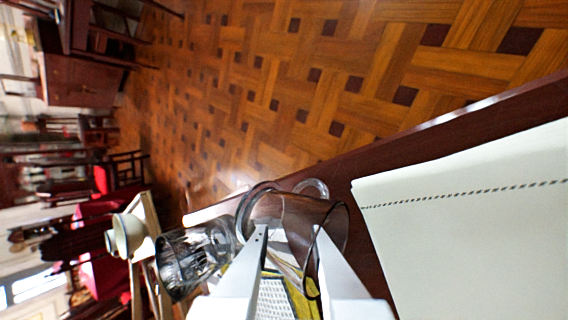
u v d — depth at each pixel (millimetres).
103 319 1867
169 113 2177
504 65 609
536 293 119
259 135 1324
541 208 113
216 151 1674
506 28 598
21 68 2535
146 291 2173
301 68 1062
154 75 2317
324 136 1022
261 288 279
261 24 1202
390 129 826
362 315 87
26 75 2656
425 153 152
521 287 123
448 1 671
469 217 133
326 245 134
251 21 1251
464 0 651
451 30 675
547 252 115
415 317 160
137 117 2884
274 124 1229
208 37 1560
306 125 1083
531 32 569
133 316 719
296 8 1039
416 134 154
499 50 612
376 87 842
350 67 900
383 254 168
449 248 143
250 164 1416
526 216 117
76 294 3943
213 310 89
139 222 611
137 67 2567
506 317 129
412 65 754
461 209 135
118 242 645
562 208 108
